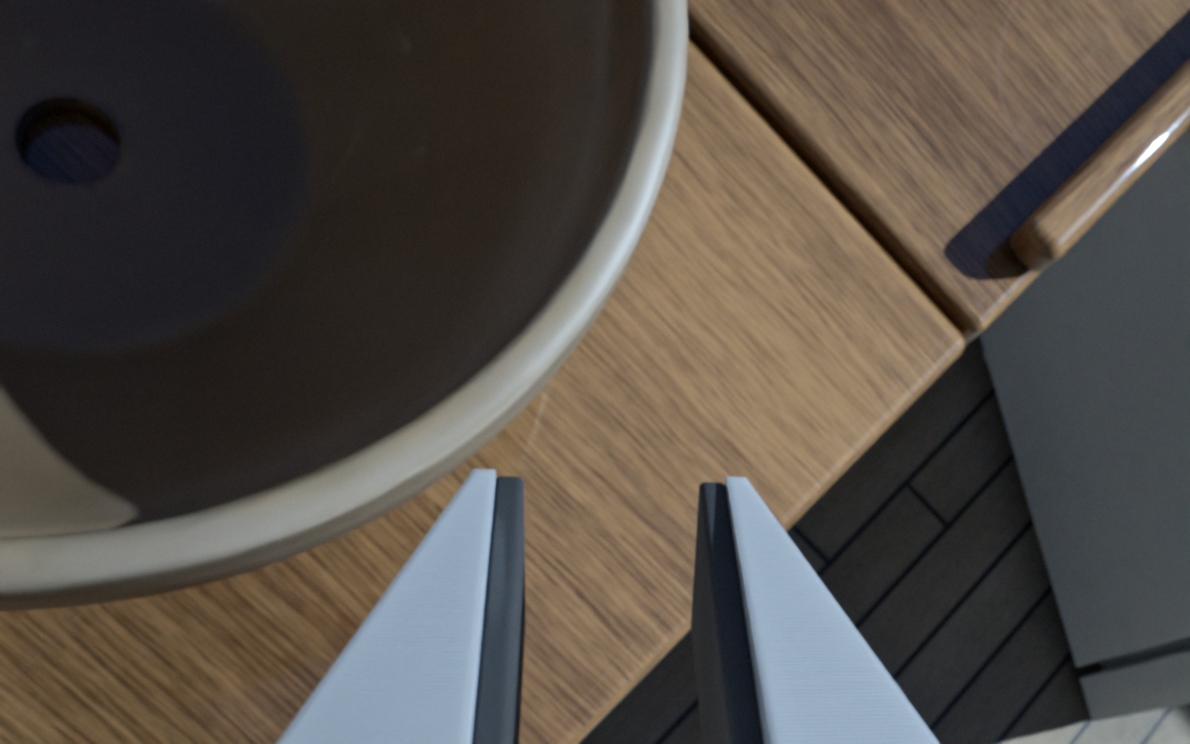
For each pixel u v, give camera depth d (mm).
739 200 493
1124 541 1199
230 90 423
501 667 92
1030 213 541
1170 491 1126
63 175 411
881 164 518
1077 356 1197
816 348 496
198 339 406
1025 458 1310
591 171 373
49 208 400
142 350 401
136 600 402
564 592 450
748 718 92
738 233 491
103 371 393
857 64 520
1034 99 550
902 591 1275
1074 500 1253
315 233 422
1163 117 546
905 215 518
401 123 419
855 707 92
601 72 379
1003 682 1302
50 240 399
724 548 107
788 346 492
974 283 526
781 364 490
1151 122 544
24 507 326
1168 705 1198
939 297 523
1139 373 1126
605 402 464
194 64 420
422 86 417
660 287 477
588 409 461
